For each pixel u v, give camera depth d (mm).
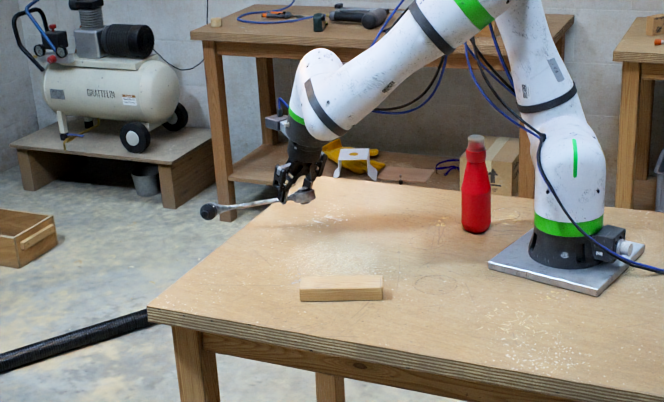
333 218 2300
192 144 4807
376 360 1767
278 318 1868
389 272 2024
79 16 5180
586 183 1898
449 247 2120
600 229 1961
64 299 3901
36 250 4272
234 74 4923
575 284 1897
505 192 4032
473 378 1697
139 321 3616
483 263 2040
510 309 1853
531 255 2006
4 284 4054
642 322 1783
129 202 4830
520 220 2231
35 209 4809
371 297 1910
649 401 1578
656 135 4185
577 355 1692
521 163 3853
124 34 4670
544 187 1933
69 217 4691
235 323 1869
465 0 1795
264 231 2251
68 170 5268
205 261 2119
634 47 3552
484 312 1848
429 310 1866
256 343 1925
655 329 1758
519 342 1741
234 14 4494
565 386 1630
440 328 1801
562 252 1950
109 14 5099
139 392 3250
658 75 3539
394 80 1889
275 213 2346
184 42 4975
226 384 3267
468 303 1884
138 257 4230
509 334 1769
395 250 2120
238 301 1941
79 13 4745
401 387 1821
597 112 4252
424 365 1729
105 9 5098
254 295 1961
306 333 1810
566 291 1908
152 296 3885
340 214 2320
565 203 1915
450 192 2411
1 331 3685
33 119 5516
